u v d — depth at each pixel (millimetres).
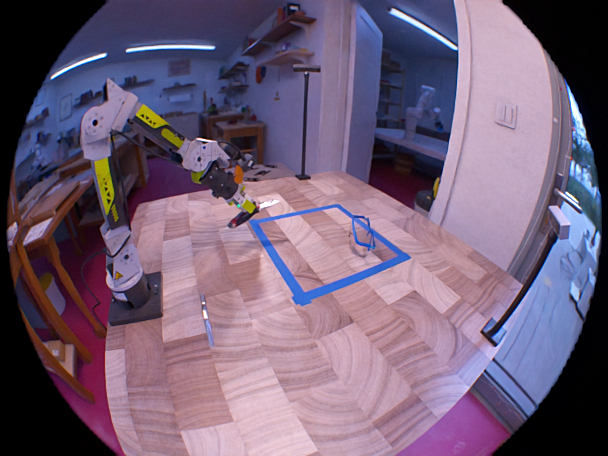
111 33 1430
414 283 532
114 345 316
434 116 2595
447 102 3361
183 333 384
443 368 324
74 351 614
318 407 285
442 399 269
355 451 213
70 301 1036
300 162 2063
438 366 330
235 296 485
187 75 4353
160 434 194
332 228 749
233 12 1811
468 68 574
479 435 479
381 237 712
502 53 414
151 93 4137
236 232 708
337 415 271
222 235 690
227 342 382
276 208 858
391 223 793
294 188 1034
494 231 678
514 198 579
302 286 523
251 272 556
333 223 777
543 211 470
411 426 237
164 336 369
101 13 641
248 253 620
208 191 986
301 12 1255
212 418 249
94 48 1646
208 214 802
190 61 4198
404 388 303
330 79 1460
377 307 470
